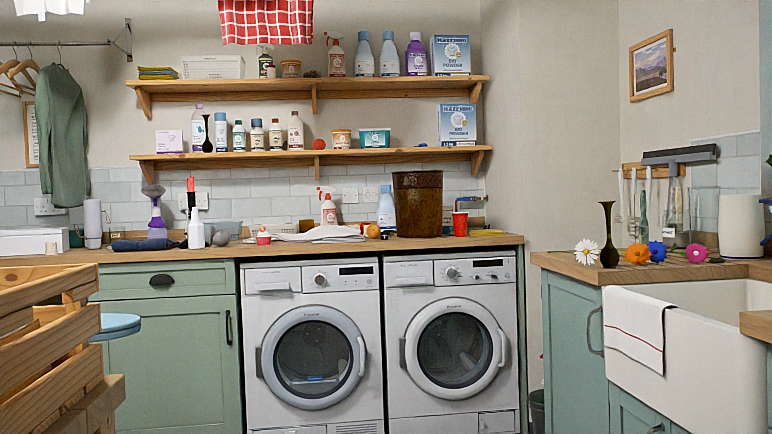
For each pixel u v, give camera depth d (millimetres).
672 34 2298
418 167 3255
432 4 3232
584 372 1849
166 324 2532
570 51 2685
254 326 2594
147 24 3076
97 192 3078
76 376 779
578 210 2714
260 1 2367
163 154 2865
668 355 1327
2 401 684
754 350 1081
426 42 3236
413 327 2631
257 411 2608
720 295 1670
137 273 2512
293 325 2574
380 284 2839
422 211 2672
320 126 3189
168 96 3080
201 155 2884
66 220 3067
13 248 2527
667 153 2306
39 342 680
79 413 739
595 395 1779
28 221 3046
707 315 1667
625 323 1499
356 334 2603
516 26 2687
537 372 2720
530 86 2670
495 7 2985
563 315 1995
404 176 2698
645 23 2482
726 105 2011
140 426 2535
